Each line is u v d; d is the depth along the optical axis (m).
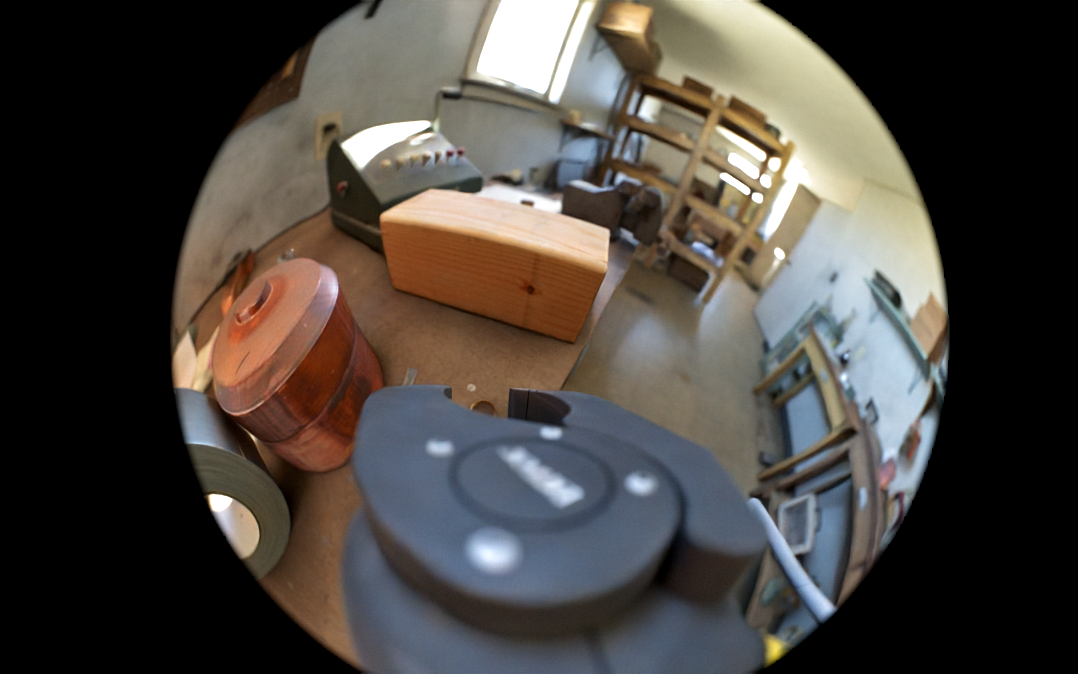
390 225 0.162
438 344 0.192
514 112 0.709
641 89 1.502
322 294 0.083
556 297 0.192
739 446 1.175
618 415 0.063
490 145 0.744
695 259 2.155
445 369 0.179
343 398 0.097
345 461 0.102
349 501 0.088
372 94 0.232
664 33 0.642
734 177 1.752
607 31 0.531
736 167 1.401
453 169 0.292
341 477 0.096
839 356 0.894
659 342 1.651
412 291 0.216
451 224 0.162
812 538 0.350
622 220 0.414
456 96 0.280
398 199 0.219
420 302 0.218
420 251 0.179
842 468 0.551
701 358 1.662
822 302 1.257
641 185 0.381
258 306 0.051
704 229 4.334
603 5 0.341
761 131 1.028
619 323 1.676
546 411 0.087
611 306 1.790
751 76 0.633
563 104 0.919
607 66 0.908
